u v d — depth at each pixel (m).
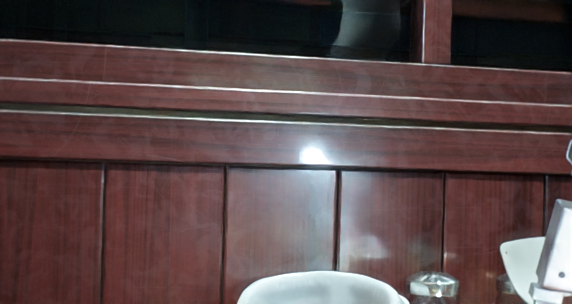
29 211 0.945
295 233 1.012
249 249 1.000
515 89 1.112
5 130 0.933
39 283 0.947
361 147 1.024
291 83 1.045
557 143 1.082
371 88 1.068
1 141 0.932
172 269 0.979
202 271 0.987
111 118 0.958
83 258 0.957
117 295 0.965
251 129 0.994
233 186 0.996
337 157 1.017
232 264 0.995
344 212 1.026
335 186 1.024
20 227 0.942
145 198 0.973
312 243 1.017
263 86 1.037
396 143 1.034
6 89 0.933
